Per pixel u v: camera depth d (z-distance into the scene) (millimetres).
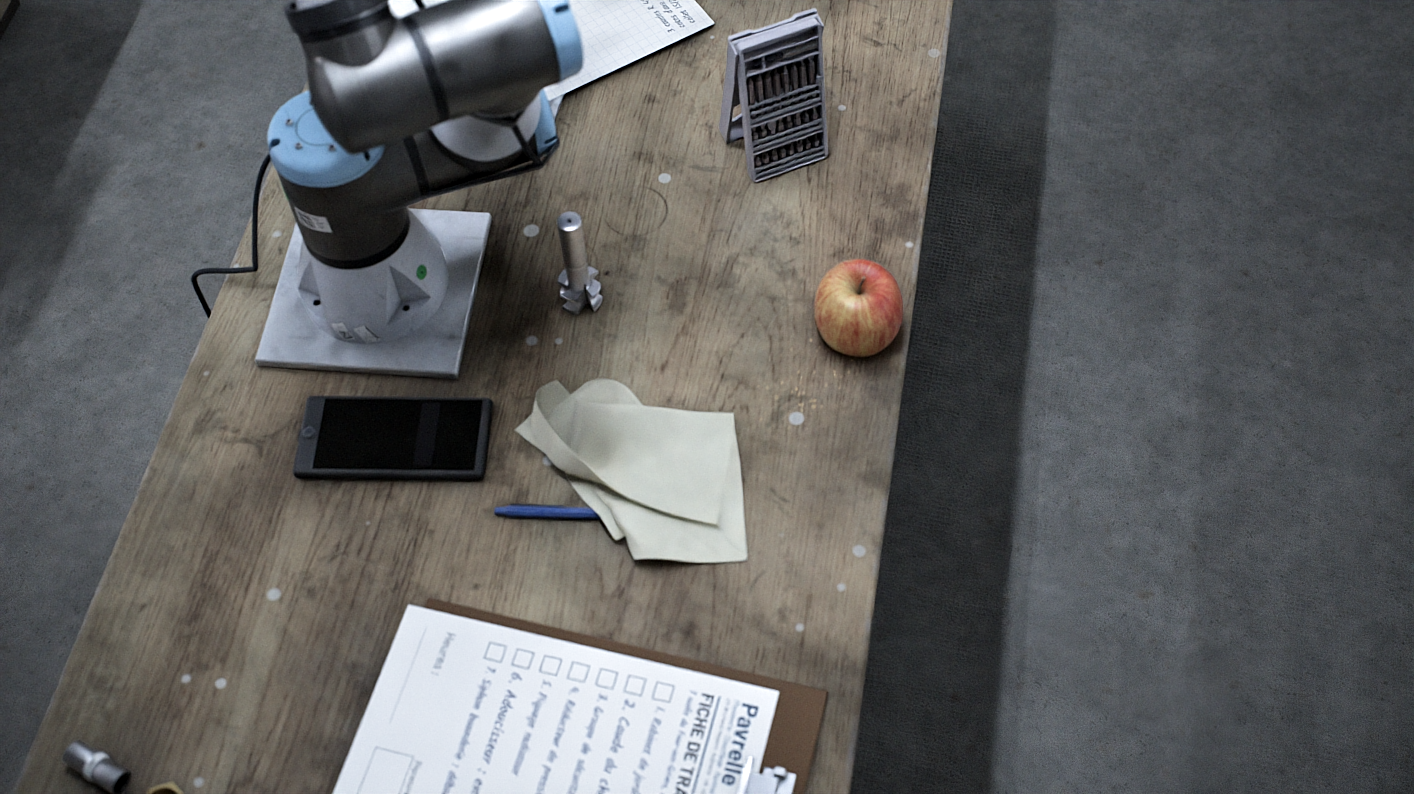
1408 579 2154
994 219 2500
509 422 1381
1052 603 2150
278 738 1235
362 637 1278
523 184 1522
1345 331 2369
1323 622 2124
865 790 2022
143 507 1347
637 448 1351
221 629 1285
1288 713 2059
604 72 1587
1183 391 2322
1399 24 2694
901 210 1492
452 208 1509
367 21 1050
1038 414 2308
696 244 1478
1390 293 2403
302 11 1041
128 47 2755
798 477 1344
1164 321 2388
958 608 2151
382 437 1363
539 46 1083
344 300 1381
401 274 1383
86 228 2544
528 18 1078
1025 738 2052
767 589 1290
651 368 1406
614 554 1311
